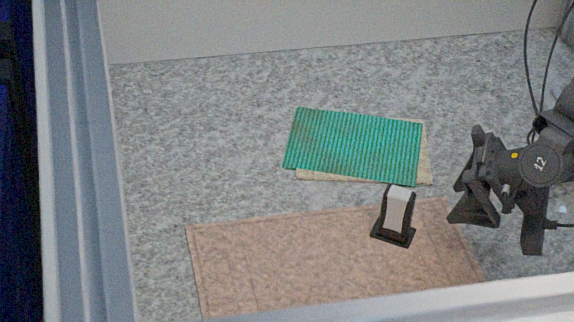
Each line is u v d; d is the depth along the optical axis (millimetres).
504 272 1462
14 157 1580
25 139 1712
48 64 652
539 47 1888
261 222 1511
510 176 1316
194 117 1694
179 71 1788
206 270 1435
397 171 1606
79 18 694
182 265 1445
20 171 1603
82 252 533
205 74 1784
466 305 516
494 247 1498
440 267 1458
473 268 1460
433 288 1428
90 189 580
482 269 1464
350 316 507
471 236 1513
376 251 1476
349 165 1612
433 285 1432
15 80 1626
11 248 1458
